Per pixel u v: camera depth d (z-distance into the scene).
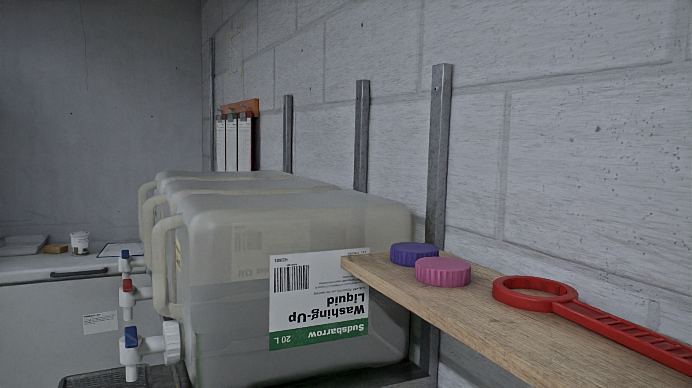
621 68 0.532
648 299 0.512
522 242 0.665
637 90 0.513
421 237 0.887
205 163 3.052
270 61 1.713
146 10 2.913
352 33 1.120
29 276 2.252
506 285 0.593
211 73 2.666
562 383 0.374
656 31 0.494
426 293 0.576
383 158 1.004
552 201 0.617
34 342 2.295
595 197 0.561
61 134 2.806
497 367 0.717
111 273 2.396
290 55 1.521
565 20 0.592
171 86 3.018
